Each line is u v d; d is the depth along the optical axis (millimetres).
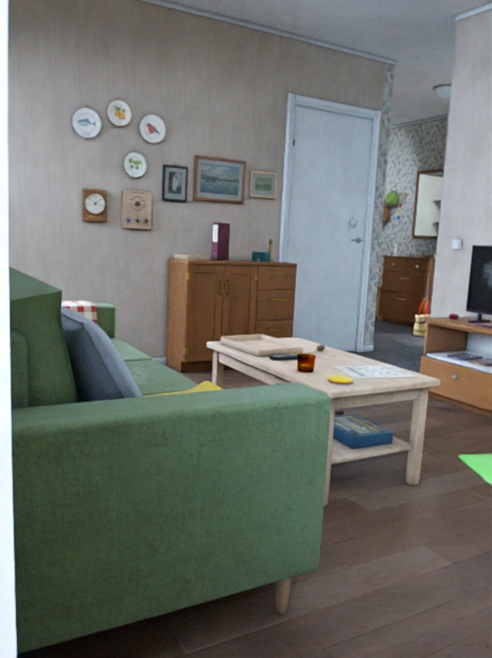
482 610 1563
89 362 1297
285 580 1493
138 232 4124
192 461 1247
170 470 1224
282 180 4632
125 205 4032
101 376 1312
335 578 1688
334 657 1360
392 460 2649
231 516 1318
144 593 1241
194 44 4107
